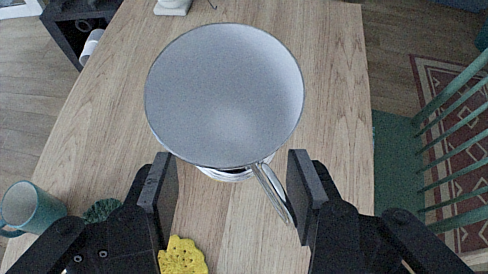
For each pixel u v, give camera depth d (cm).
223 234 48.4
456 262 6.6
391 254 8.2
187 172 53.6
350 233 7.8
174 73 14.8
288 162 12.8
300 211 10.6
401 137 87.6
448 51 166.1
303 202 10.1
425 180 127.7
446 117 142.6
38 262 6.6
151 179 10.4
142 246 7.4
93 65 66.7
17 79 164.3
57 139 57.5
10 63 171.9
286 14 72.6
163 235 9.9
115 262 6.3
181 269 45.2
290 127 13.2
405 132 88.4
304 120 58.0
